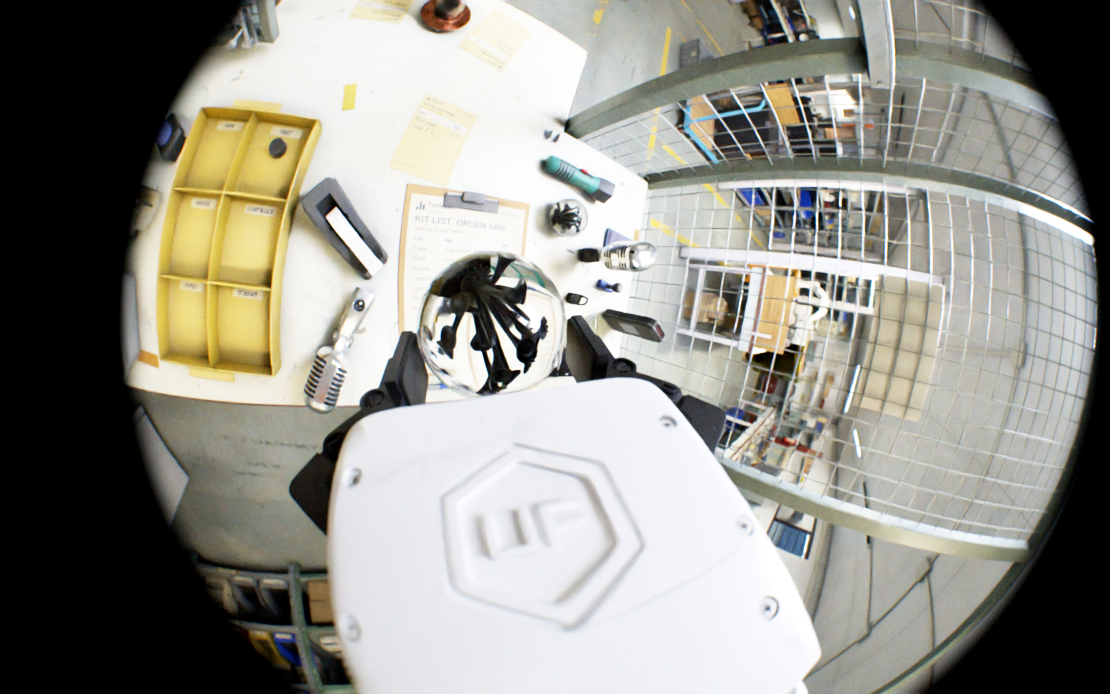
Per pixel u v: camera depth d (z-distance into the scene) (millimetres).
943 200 990
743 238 3735
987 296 534
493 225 450
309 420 737
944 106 531
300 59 114
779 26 3833
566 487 52
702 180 643
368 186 288
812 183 2140
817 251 4162
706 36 2346
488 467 52
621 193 658
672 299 2577
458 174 386
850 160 379
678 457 63
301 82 138
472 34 303
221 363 130
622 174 648
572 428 66
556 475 55
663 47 1857
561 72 457
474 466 51
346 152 245
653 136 1992
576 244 593
